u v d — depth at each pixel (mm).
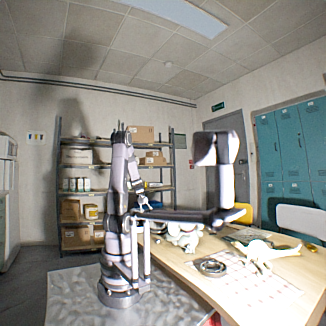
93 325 438
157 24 1703
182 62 2437
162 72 2727
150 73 2757
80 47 2018
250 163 2509
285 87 2004
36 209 2127
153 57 2325
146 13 1538
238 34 1738
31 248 1877
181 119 3601
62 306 499
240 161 2631
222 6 1374
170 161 3283
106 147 2767
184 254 740
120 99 3071
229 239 835
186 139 3558
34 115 2372
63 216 1976
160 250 808
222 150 278
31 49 1890
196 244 809
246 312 367
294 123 1535
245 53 2085
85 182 2230
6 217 1437
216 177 277
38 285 1232
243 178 2592
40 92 2467
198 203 3397
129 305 507
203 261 645
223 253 690
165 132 3358
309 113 1392
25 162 2194
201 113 3657
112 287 531
